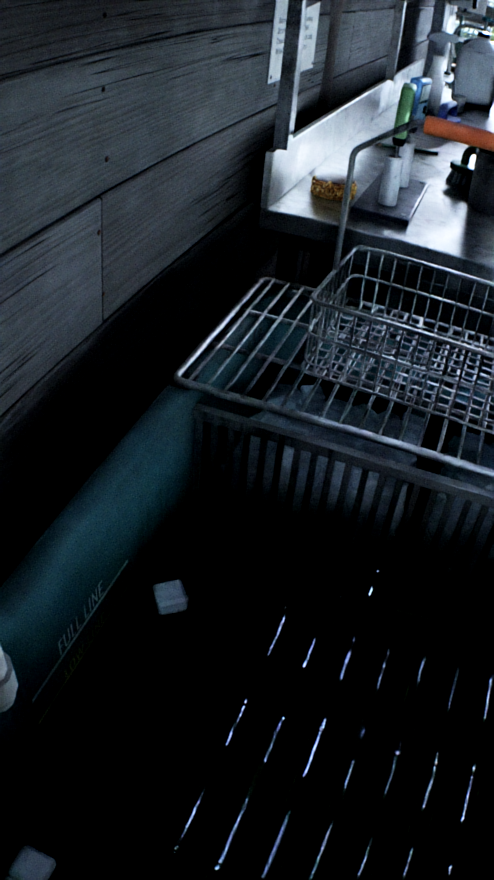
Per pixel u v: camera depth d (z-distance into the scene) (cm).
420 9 264.8
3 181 64.6
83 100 72.2
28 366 80.6
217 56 100.1
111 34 71.8
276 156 109.8
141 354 110.8
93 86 72.9
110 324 97.5
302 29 96.4
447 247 109.4
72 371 91.2
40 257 75.7
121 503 71.4
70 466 98.7
